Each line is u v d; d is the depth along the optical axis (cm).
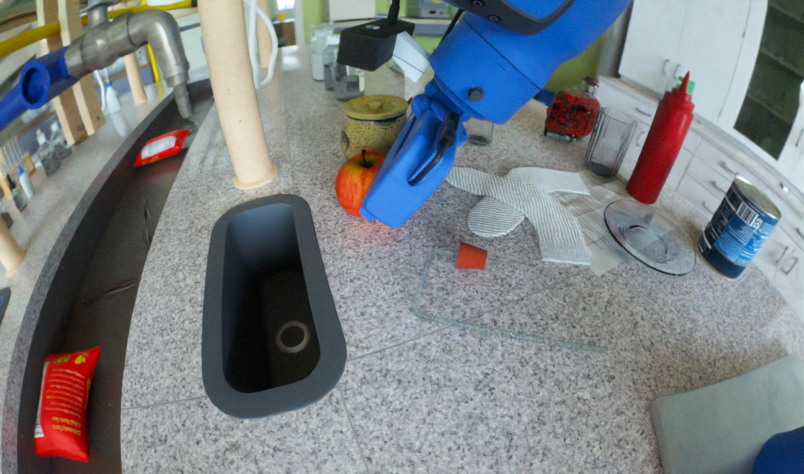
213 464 15.1
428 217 35.6
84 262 36.9
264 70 96.7
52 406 15.0
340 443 17.9
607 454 16.8
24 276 22.3
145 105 80.8
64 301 28.8
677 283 29.0
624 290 28.3
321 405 19.8
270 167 40.7
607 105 187.1
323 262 29.9
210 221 33.8
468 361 23.0
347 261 30.2
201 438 16.3
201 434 16.5
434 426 19.2
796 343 20.2
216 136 52.8
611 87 178.4
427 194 22.1
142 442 14.5
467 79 21.0
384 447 17.9
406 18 335.8
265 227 37.7
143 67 216.9
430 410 20.0
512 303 27.2
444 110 28.0
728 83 111.8
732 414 15.7
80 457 14.3
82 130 28.5
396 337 24.3
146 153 62.1
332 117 57.7
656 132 34.3
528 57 19.2
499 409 20.1
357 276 28.8
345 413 19.5
